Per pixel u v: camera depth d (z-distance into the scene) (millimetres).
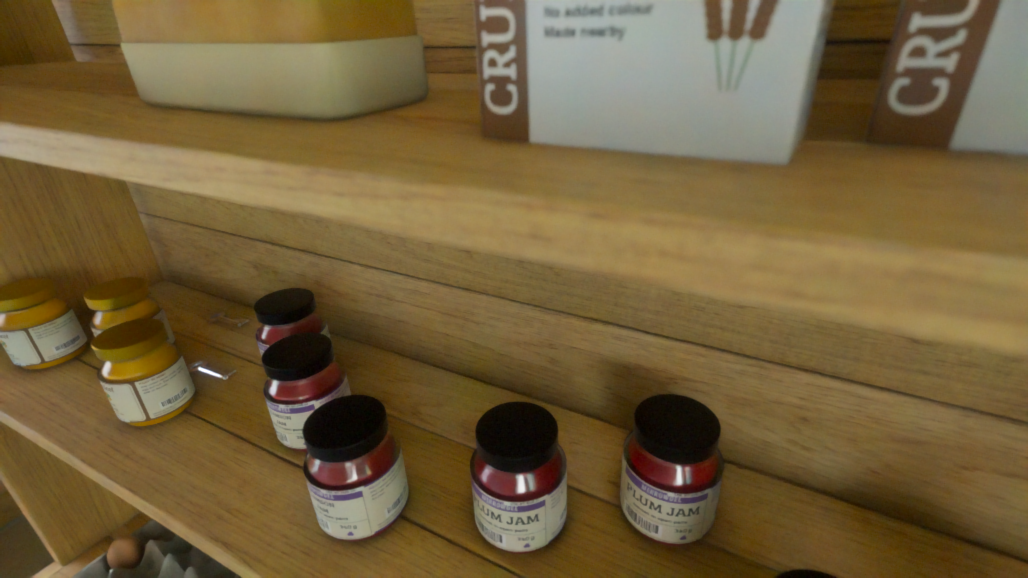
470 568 394
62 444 529
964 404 378
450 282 574
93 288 621
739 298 127
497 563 399
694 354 465
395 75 279
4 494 1746
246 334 699
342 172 175
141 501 464
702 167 162
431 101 305
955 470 400
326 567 399
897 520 420
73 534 819
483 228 156
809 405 433
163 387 534
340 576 393
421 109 281
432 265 576
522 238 150
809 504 434
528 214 146
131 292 609
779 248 118
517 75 190
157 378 528
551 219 143
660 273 134
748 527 417
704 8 153
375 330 674
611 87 175
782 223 119
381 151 197
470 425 529
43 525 782
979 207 123
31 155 279
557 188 149
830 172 152
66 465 791
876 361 394
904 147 174
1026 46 149
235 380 610
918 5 157
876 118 173
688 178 152
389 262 608
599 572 387
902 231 112
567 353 535
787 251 117
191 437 530
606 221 135
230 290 806
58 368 646
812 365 418
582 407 556
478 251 536
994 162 154
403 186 164
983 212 120
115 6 293
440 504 445
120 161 240
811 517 423
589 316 503
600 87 177
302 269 695
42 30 675
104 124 266
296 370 462
